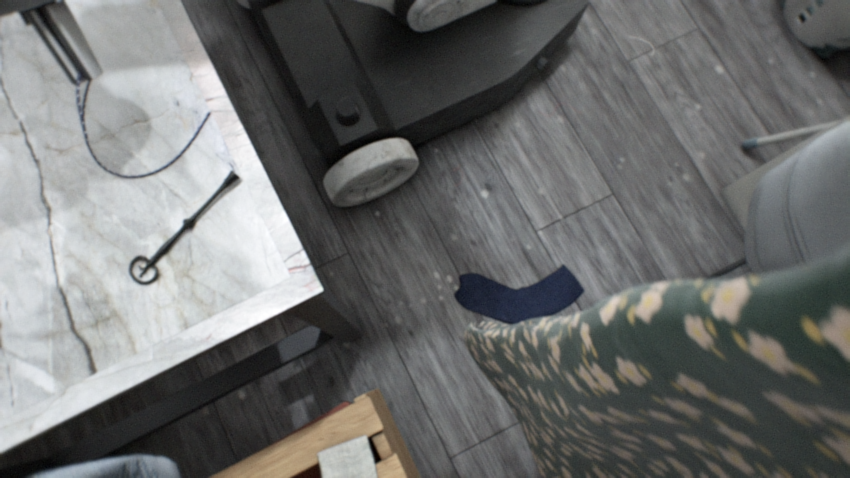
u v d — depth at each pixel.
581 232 1.318
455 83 1.212
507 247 1.313
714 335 0.179
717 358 0.187
